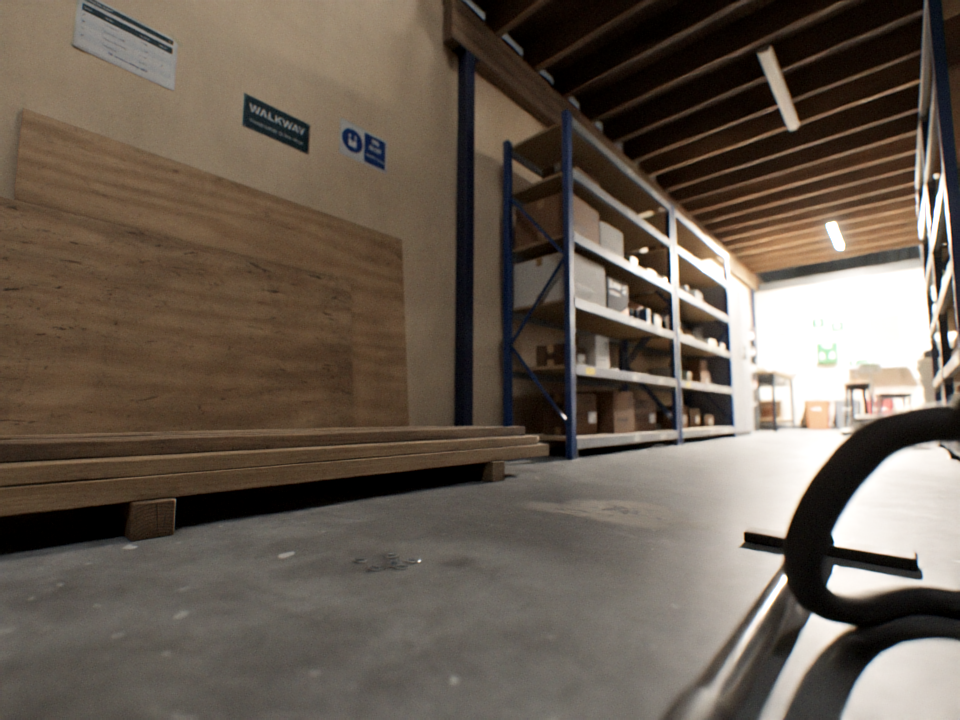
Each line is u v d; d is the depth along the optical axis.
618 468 2.179
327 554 0.845
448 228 2.805
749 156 4.689
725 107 4.077
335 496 1.418
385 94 2.509
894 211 5.778
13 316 1.336
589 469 2.133
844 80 3.514
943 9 2.209
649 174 4.929
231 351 1.762
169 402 1.588
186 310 1.670
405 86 2.618
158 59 1.725
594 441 2.753
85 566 0.772
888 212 5.808
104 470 0.910
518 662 0.485
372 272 2.336
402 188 2.558
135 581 0.706
